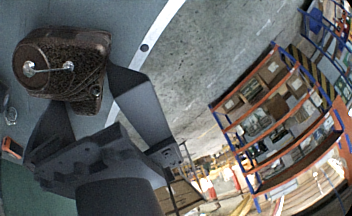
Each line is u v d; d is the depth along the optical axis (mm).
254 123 1479
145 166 59
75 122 170
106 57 78
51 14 51
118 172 52
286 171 1135
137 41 112
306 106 871
